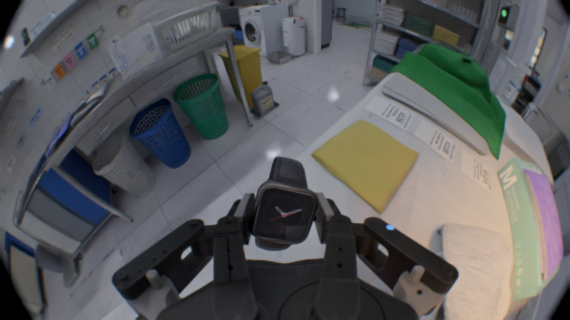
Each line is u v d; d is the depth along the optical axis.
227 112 1.747
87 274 0.589
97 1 0.356
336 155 0.269
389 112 0.348
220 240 0.063
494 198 0.190
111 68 0.792
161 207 1.106
